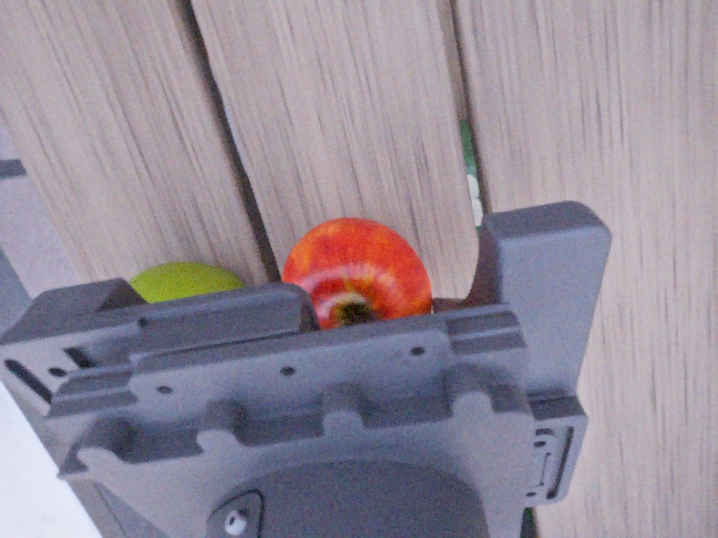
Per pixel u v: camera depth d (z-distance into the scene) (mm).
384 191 205
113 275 230
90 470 70
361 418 65
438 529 67
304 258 165
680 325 216
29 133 208
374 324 64
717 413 231
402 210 207
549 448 108
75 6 188
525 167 196
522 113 189
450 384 65
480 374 65
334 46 185
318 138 199
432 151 197
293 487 69
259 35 186
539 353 94
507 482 80
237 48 189
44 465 248
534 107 188
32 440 242
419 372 67
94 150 208
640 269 208
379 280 159
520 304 84
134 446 71
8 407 235
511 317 69
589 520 261
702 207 196
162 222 218
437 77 187
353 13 181
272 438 69
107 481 72
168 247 222
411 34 182
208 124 200
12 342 75
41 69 198
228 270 224
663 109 184
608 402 233
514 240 75
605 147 191
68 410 70
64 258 1186
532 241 74
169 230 219
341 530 63
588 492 255
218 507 76
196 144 204
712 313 213
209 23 186
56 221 222
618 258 207
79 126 205
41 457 246
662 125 186
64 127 206
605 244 75
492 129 192
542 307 85
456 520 70
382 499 67
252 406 70
